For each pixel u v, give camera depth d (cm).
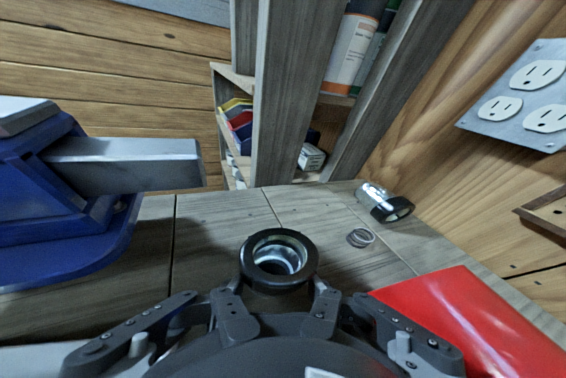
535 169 22.3
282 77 23.9
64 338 13.9
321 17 20.3
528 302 23.0
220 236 24.1
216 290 11.4
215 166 124.1
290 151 34.6
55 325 14.5
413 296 12.3
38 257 12.6
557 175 20.9
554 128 17.6
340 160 41.8
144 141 14.2
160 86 80.2
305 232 27.0
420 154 33.9
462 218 29.8
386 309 9.8
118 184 13.3
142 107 84.3
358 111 33.9
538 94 18.3
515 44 22.0
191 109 91.9
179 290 18.0
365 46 27.0
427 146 32.6
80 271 12.7
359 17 24.1
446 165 30.5
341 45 26.6
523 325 10.8
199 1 65.0
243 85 30.8
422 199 35.0
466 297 11.7
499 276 26.9
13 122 9.0
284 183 41.8
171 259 20.7
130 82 76.0
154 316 8.2
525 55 18.6
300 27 20.4
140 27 65.2
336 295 11.4
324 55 23.4
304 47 22.0
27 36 59.1
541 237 22.7
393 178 39.8
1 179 9.2
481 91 25.3
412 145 34.9
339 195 37.1
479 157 26.6
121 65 71.3
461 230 30.2
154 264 19.7
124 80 74.9
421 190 34.8
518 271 25.0
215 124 101.5
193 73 80.5
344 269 22.8
